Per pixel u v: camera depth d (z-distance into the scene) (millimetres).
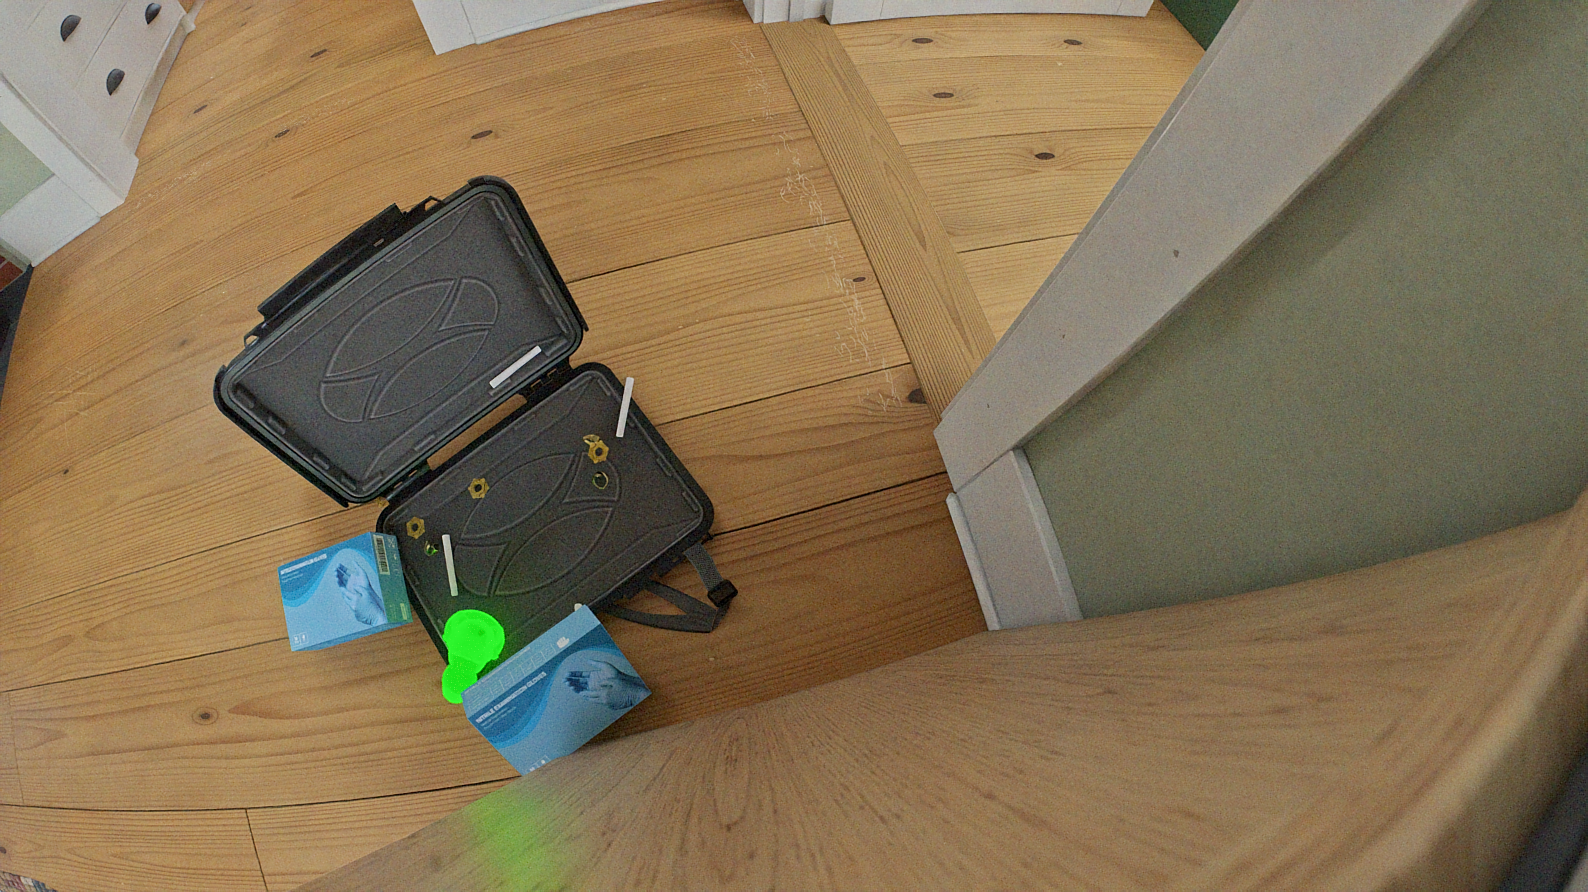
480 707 600
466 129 1017
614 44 1087
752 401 863
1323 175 220
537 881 197
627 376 868
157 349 881
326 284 555
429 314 678
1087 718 219
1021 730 241
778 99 1037
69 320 908
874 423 853
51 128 725
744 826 224
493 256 686
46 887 541
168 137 1067
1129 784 140
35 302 928
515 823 312
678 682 748
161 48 1090
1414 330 199
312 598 699
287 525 793
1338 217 227
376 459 756
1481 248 150
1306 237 252
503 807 371
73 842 590
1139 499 468
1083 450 536
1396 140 176
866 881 141
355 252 553
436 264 645
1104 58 1129
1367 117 177
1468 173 144
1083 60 1120
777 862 174
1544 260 119
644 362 875
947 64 1086
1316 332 263
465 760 708
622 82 1050
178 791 655
